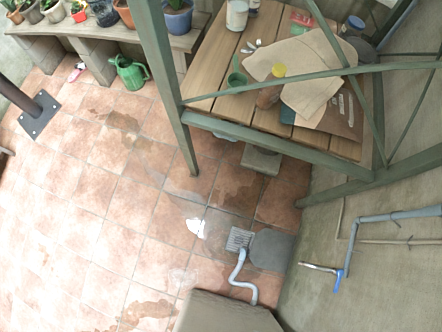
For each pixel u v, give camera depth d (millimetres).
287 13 778
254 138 636
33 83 1560
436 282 319
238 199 1366
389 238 542
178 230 1299
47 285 1134
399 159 598
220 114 631
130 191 1348
